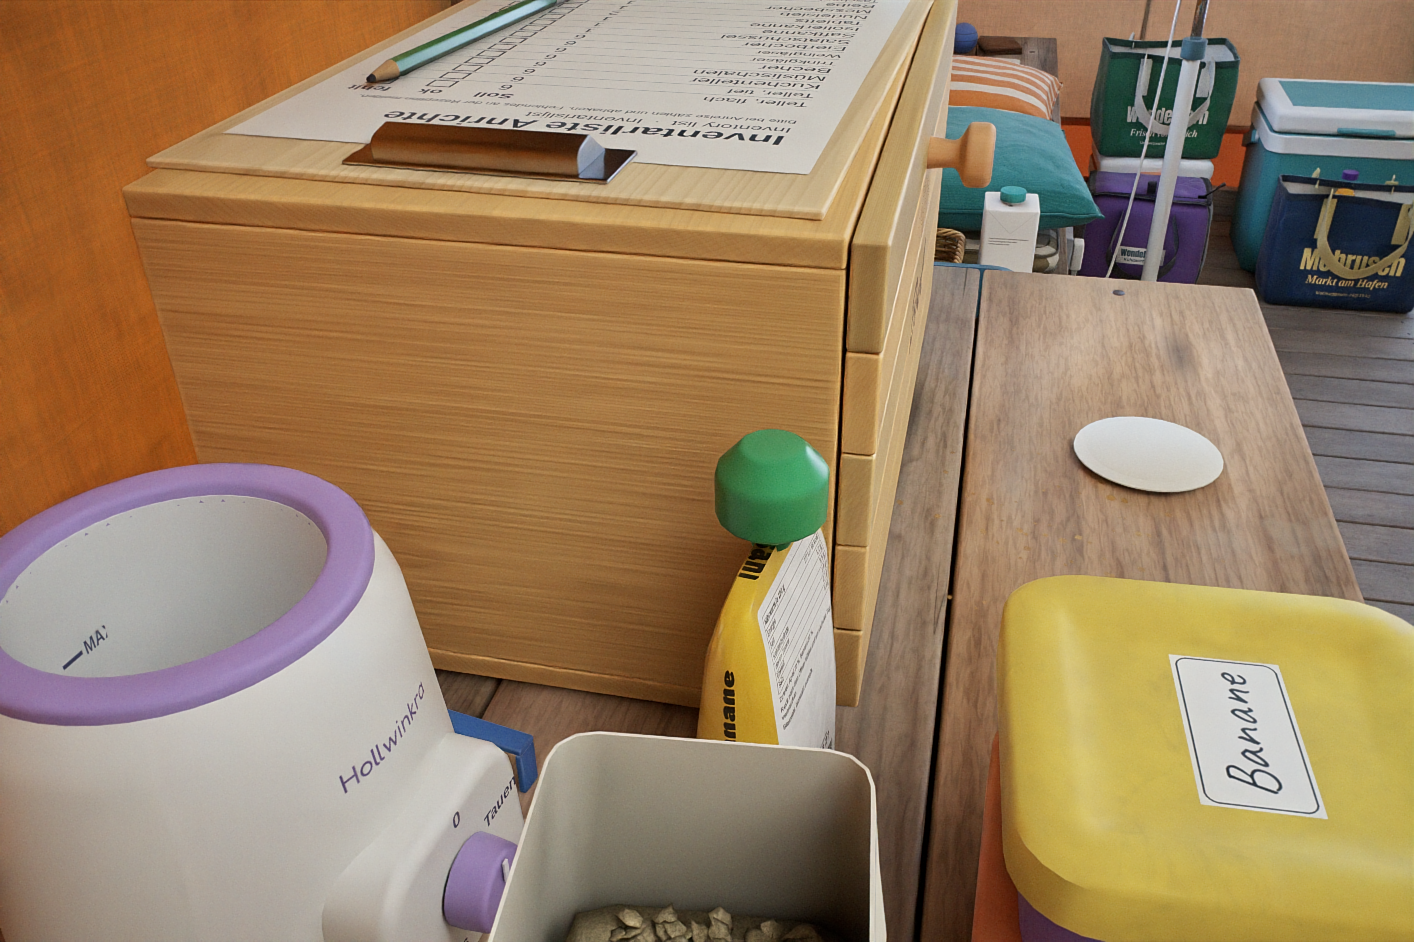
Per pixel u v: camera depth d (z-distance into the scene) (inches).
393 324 15.33
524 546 16.79
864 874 8.32
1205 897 10.14
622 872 8.70
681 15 22.18
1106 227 111.53
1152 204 109.76
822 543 14.92
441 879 12.86
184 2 22.80
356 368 15.83
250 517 13.84
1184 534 21.39
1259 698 12.24
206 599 14.41
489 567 17.15
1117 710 12.15
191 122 23.36
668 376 14.82
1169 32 124.80
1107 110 116.01
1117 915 10.35
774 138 15.96
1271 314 110.37
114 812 10.90
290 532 13.72
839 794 8.03
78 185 20.88
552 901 8.77
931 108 19.01
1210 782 11.32
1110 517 21.87
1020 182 71.25
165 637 14.40
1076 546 21.15
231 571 14.27
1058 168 72.29
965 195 71.53
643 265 14.11
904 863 15.50
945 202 71.73
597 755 8.14
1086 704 12.23
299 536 13.65
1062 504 22.25
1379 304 109.56
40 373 20.47
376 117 17.09
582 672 17.85
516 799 14.47
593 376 15.07
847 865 8.36
